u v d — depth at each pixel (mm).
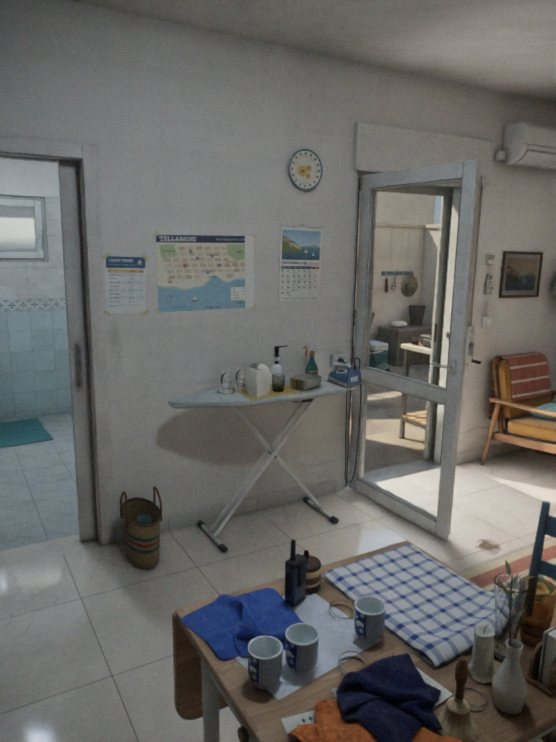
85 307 3145
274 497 3884
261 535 3504
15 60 2707
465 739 1140
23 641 2537
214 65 3167
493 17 2876
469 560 3265
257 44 3264
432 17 2890
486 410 4792
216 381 3525
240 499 3454
